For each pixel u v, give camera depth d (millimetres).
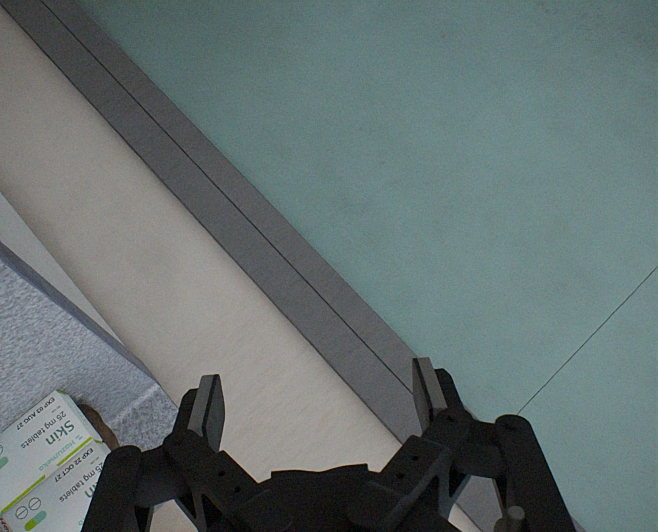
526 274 850
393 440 676
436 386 232
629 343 817
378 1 1017
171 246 753
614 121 942
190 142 792
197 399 237
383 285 840
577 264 857
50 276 529
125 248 751
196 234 759
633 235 874
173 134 795
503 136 929
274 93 948
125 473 200
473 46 988
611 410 785
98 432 540
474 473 213
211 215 756
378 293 836
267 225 752
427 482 185
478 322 824
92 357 502
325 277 730
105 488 195
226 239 745
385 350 700
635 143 929
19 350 410
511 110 946
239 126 925
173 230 760
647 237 873
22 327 392
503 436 202
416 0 1019
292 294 721
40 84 833
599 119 943
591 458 764
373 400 680
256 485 184
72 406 502
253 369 701
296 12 1005
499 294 838
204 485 187
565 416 782
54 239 753
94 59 835
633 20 1014
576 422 779
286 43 982
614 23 1011
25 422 486
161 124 800
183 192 766
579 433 774
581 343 816
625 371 804
